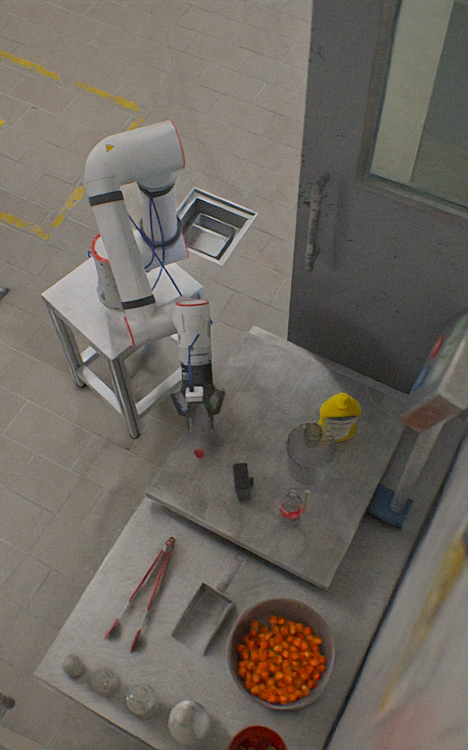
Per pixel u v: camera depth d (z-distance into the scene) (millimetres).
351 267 2051
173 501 1964
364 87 1580
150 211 2077
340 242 1991
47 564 2606
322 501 1961
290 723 1794
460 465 1750
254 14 3893
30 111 3591
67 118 3568
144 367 2954
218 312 3067
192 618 1904
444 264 1884
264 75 3689
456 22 2657
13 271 3168
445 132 3030
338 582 1945
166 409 2870
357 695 1557
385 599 1924
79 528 2663
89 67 3724
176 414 2860
